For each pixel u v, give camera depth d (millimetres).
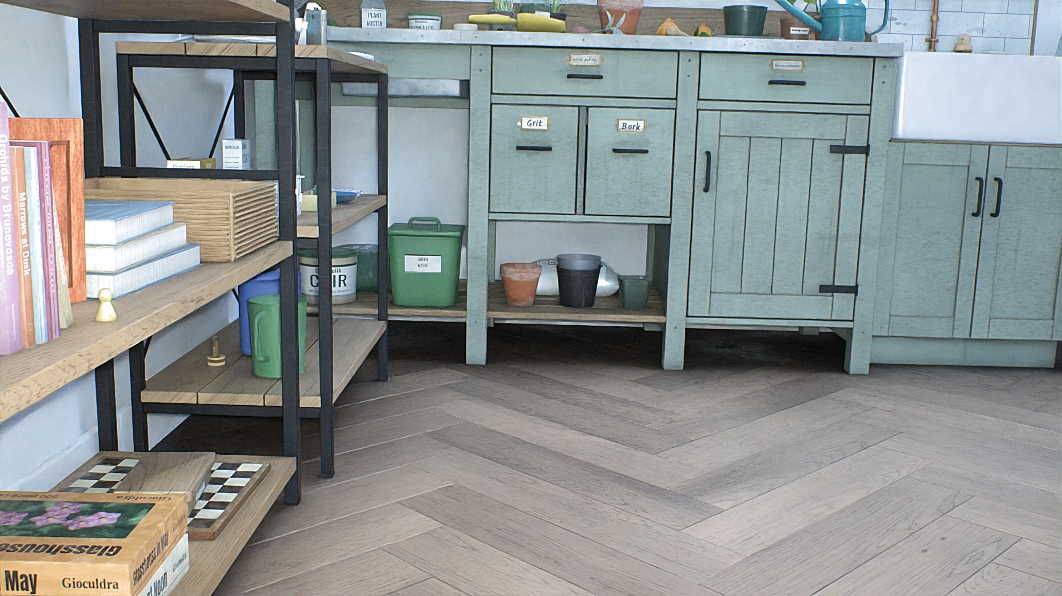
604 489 1910
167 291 1212
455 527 1716
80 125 1102
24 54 1525
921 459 2124
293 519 1729
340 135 3301
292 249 1707
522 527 1724
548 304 2936
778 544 1680
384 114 2504
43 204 921
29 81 1544
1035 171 2810
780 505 1851
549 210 2751
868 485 1964
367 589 1483
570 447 2147
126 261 1187
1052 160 2797
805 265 2782
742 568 1586
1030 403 2577
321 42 1963
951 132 2801
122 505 1278
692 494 1896
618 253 3367
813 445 2200
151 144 2051
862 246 2765
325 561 1572
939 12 3211
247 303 2159
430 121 3292
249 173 1696
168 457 1581
